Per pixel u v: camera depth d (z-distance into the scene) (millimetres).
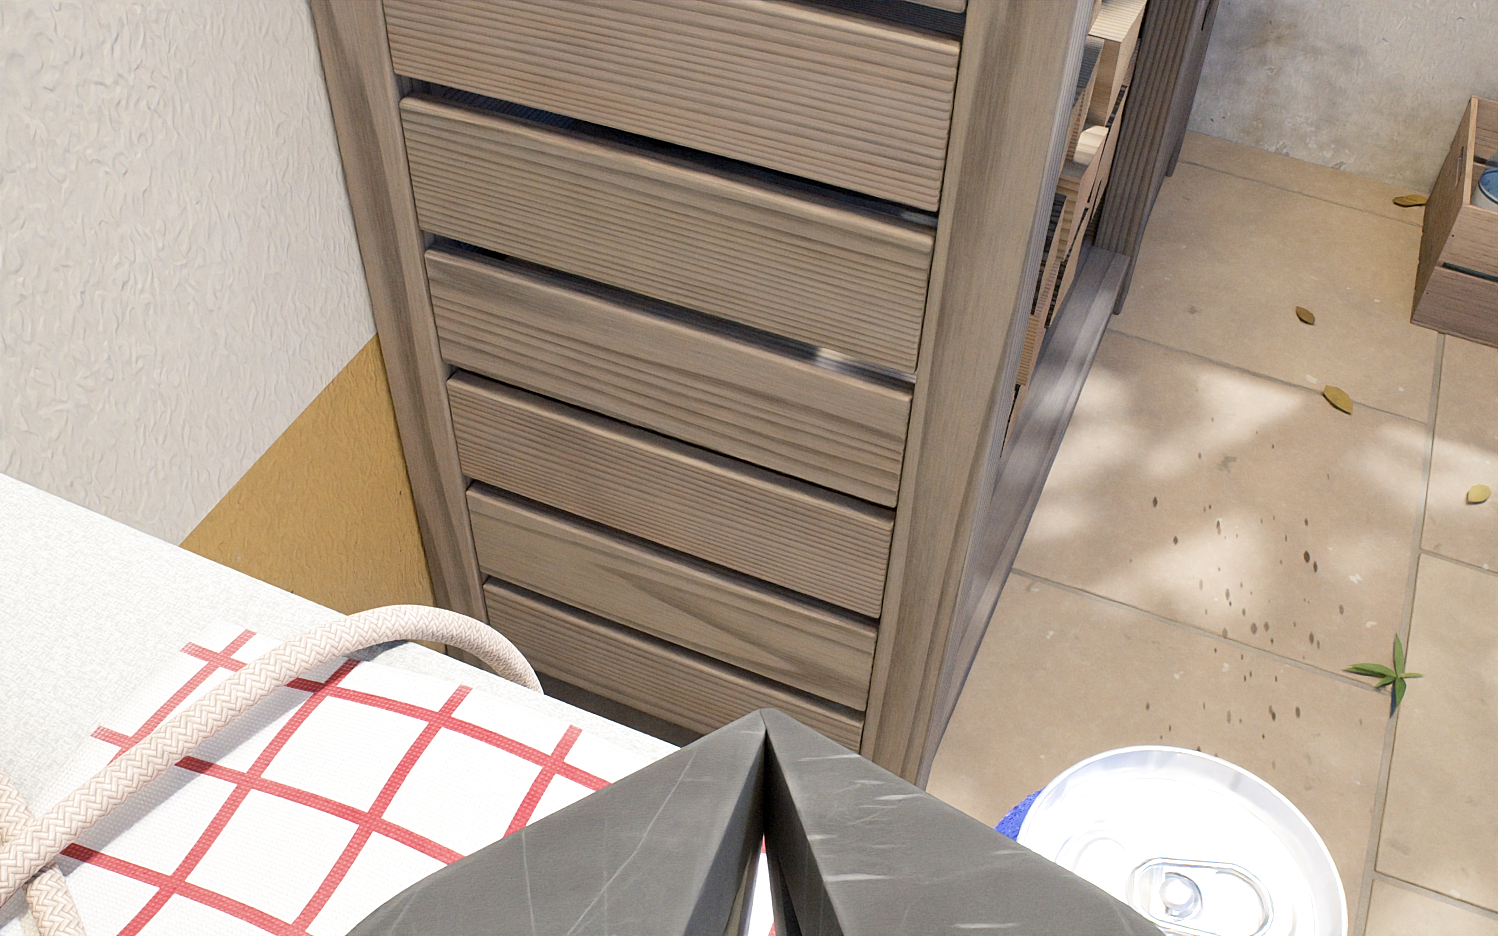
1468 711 1436
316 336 1012
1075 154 1422
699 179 850
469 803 368
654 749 384
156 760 350
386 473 1169
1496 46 1912
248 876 351
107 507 853
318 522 1092
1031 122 729
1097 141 1440
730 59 781
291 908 345
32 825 334
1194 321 1867
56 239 746
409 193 958
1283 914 223
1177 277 1931
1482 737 1413
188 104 810
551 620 1257
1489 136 1947
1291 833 233
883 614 1057
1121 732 1415
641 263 916
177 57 789
